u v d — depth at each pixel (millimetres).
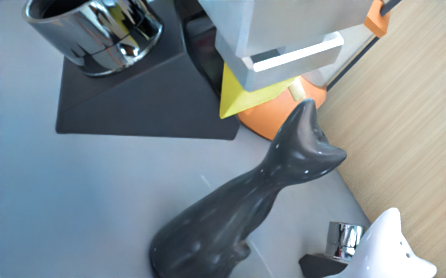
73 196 199
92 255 186
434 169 444
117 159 237
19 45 239
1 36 234
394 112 478
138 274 197
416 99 471
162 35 143
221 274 206
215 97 152
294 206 353
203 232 200
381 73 496
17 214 173
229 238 204
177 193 255
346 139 494
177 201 250
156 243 205
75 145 221
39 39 256
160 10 155
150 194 237
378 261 190
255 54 114
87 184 210
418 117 465
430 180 443
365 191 469
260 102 161
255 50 104
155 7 157
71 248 181
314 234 346
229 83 135
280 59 117
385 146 472
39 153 201
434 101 462
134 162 245
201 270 201
